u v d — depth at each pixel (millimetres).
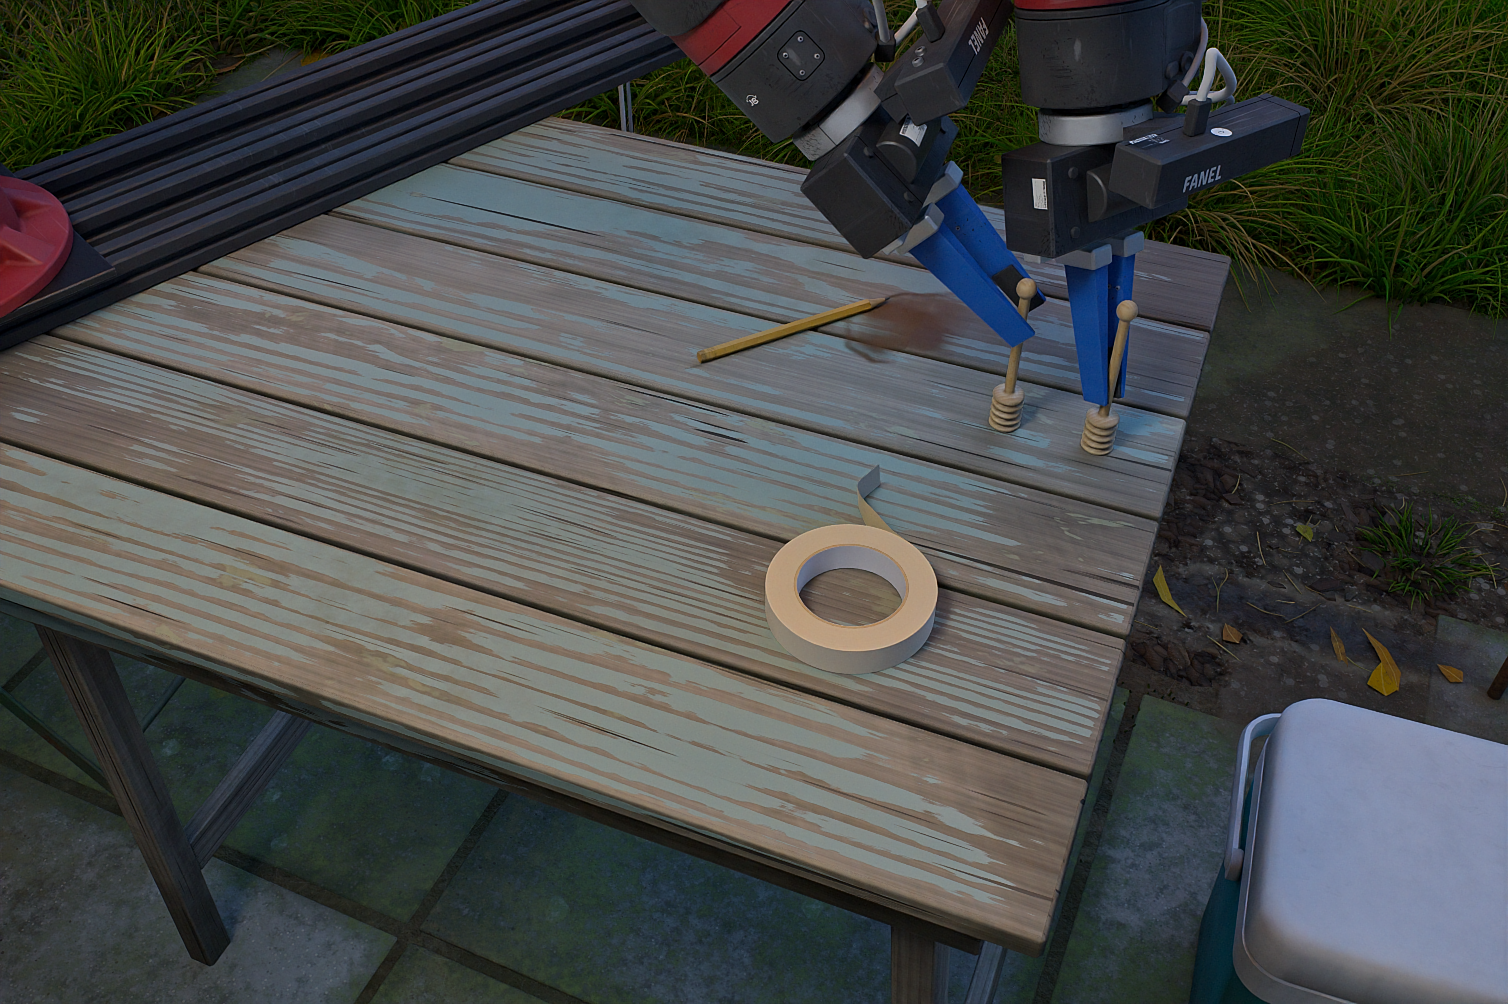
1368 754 1167
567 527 841
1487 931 1051
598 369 950
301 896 1448
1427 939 1047
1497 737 1590
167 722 1607
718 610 794
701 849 758
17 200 992
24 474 874
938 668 764
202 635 780
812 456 887
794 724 736
